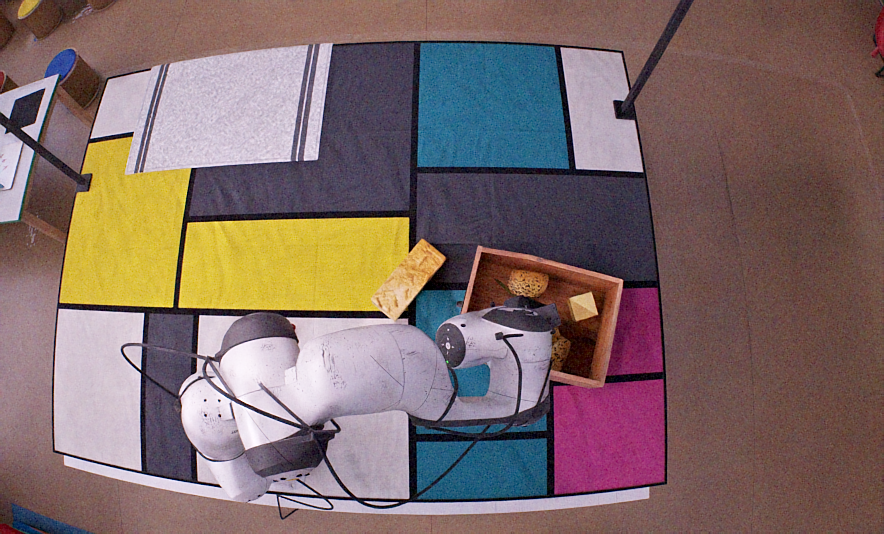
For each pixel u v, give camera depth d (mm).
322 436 583
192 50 2440
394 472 1162
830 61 2611
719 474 1976
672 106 2418
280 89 1401
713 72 2494
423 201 1329
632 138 1396
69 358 1187
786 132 2426
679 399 2060
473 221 1319
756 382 2082
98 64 2430
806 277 2216
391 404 613
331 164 1348
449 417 687
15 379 1951
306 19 2489
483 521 1921
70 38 2496
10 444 1856
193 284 1257
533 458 1179
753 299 2179
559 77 1438
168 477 1127
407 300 1225
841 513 1903
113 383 1179
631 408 1213
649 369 1238
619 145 1389
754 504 1936
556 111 1408
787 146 2402
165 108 1384
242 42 2450
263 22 2485
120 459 1128
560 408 1211
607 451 1186
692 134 2382
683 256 2219
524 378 770
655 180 2307
